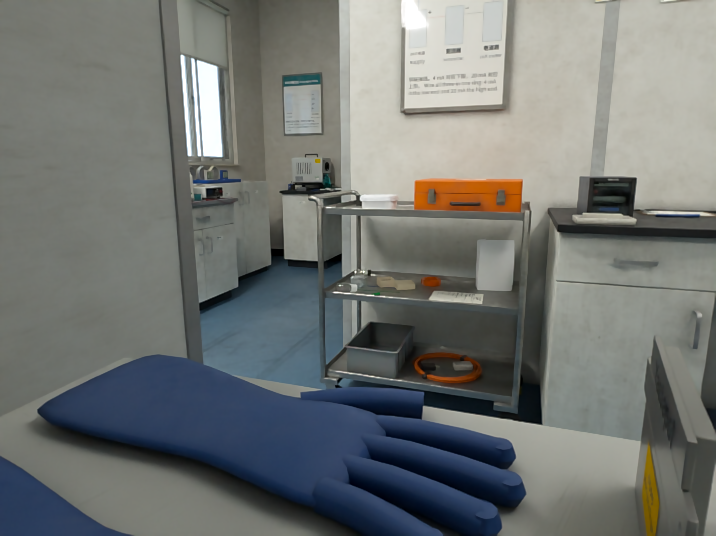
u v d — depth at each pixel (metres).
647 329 1.486
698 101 1.836
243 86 4.877
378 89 2.236
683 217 1.667
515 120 2.064
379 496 0.248
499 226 2.170
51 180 0.456
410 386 1.899
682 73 1.836
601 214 1.504
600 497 0.258
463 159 2.168
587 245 1.498
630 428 1.558
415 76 2.151
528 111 2.041
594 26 1.903
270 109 5.229
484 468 0.255
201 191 3.405
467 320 2.303
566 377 1.596
